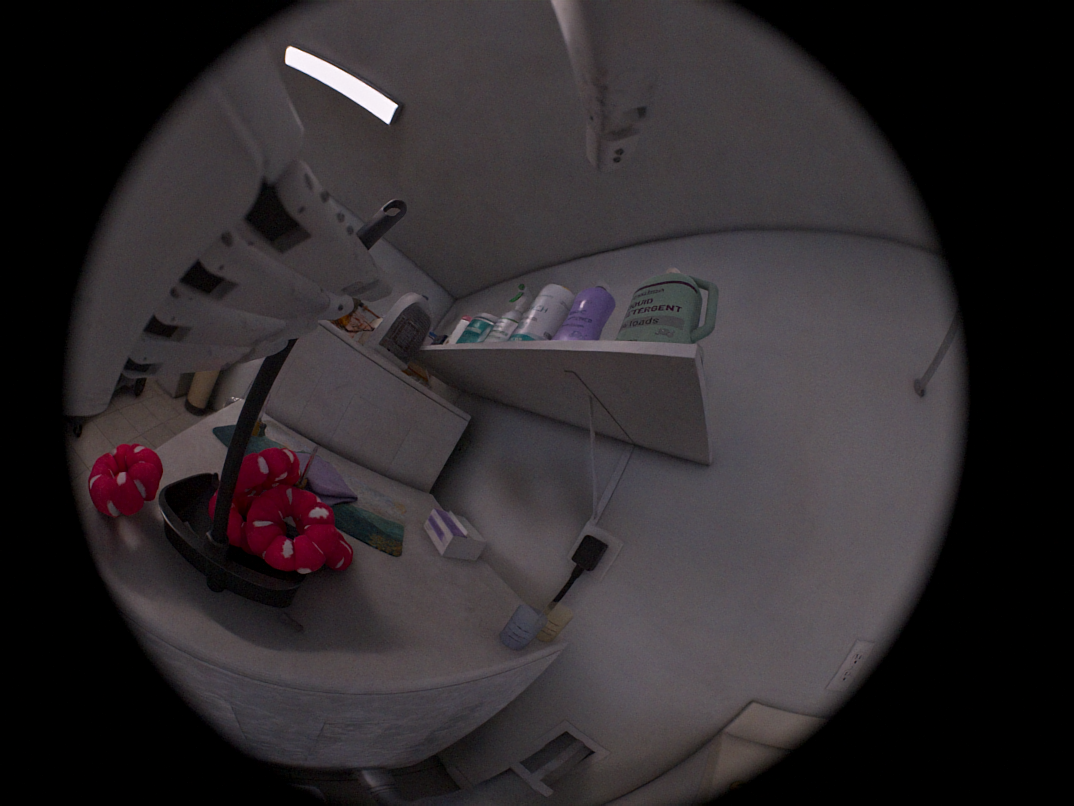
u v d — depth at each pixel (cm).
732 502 37.6
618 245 112.7
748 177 42.1
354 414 68.6
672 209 76.9
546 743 20.8
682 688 19.2
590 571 49.8
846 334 25.9
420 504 70.1
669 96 32.6
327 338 60.4
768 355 44.0
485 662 21.4
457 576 42.2
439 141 88.5
